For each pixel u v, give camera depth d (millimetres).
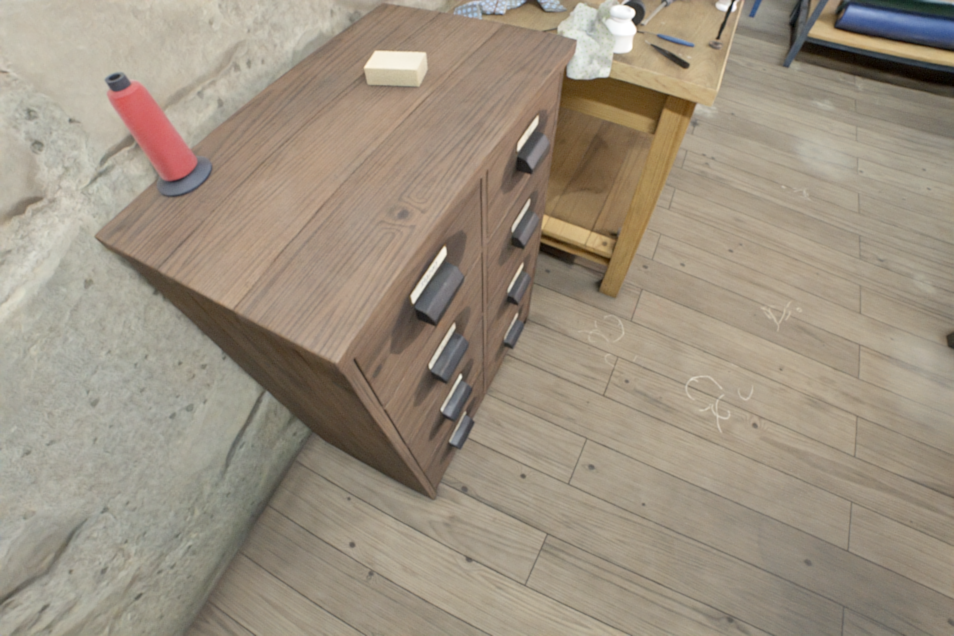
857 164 2045
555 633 1112
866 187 1958
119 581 827
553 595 1161
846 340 1533
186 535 981
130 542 821
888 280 1672
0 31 405
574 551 1218
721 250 1751
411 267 492
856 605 1110
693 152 2064
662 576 1174
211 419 935
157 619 980
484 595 1166
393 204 520
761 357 1507
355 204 522
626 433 1387
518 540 1238
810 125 2207
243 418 1043
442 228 528
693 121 2193
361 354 498
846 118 2247
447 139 580
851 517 1226
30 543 630
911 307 1604
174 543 949
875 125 2217
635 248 1386
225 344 738
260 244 496
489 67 675
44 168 477
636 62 904
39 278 516
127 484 768
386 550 1228
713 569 1175
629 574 1181
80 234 542
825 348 1519
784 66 2517
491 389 1471
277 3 667
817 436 1356
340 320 442
